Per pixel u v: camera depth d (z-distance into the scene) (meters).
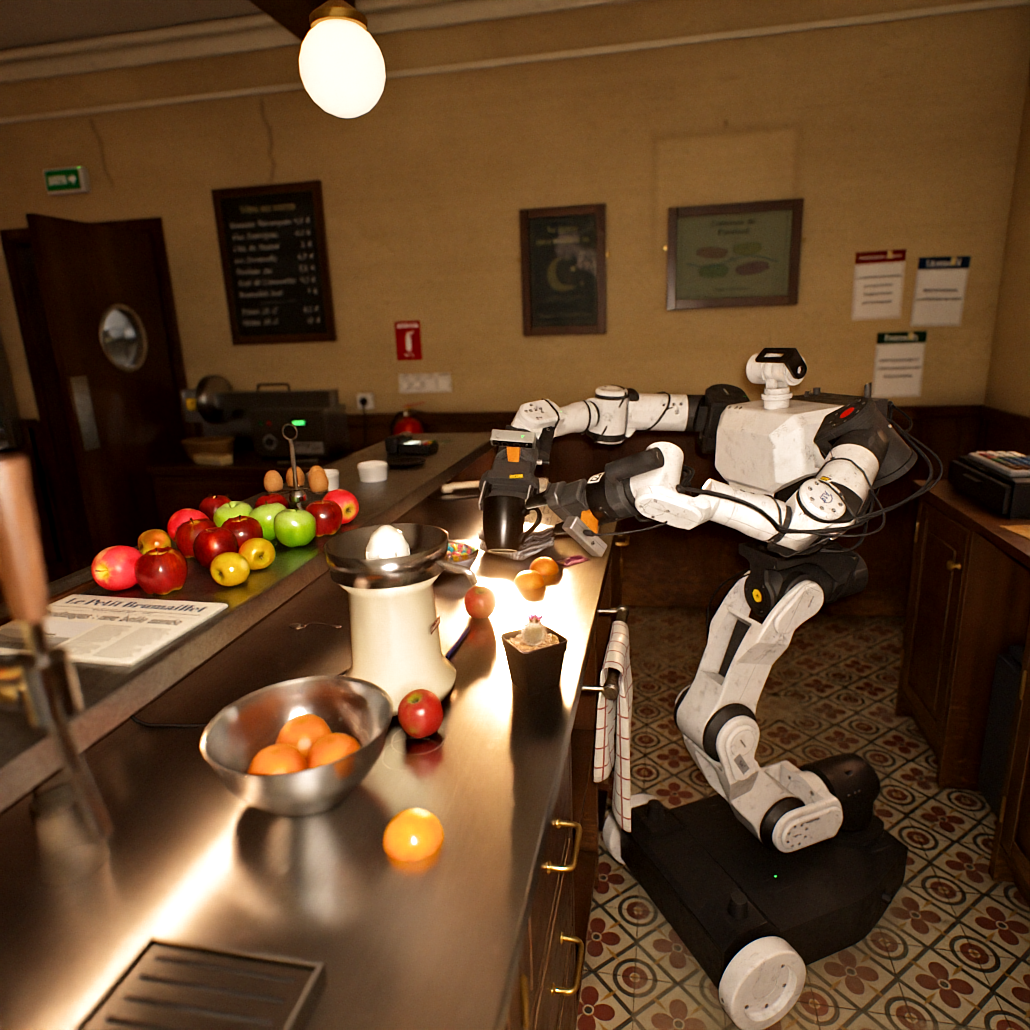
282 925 0.742
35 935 0.742
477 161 3.423
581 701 1.789
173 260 3.870
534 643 1.188
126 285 3.657
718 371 3.455
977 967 1.657
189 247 3.832
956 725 2.219
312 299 3.753
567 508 1.247
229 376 3.985
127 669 0.891
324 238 3.648
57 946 0.727
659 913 1.843
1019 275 2.950
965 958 1.681
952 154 3.032
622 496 1.167
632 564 3.800
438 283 3.615
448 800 0.928
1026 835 1.741
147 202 3.813
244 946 0.718
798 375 1.440
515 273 3.525
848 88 3.045
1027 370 2.872
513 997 0.798
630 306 3.457
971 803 2.207
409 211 3.549
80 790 0.512
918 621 2.493
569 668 1.271
